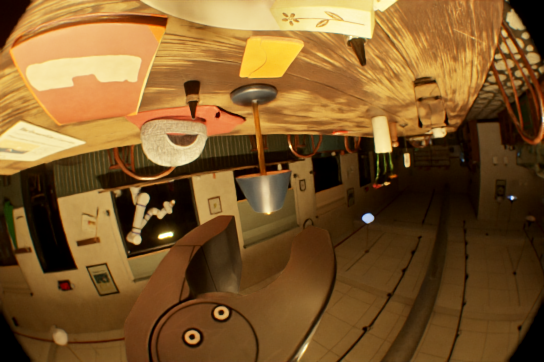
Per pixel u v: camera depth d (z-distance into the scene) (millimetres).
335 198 5466
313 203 4886
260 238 3880
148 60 135
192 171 3041
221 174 3373
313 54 210
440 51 141
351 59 220
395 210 6892
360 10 69
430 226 4571
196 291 82
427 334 1342
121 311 2072
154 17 93
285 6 92
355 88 345
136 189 2287
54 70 62
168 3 75
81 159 1860
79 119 184
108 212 2136
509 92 779
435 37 116
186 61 185
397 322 1873
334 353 1720
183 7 85
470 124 3560
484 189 3317
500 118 1876
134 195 2279
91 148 415
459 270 2193
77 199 1821
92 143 373
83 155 1880
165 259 79
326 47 191
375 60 215
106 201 2156
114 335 1728
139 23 87
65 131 218
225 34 150
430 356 946
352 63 233
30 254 966
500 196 2683
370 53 196
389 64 221
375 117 645
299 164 4552
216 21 110
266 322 53
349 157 6011
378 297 2614
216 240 106
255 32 155
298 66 246
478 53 94
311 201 4836
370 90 354
